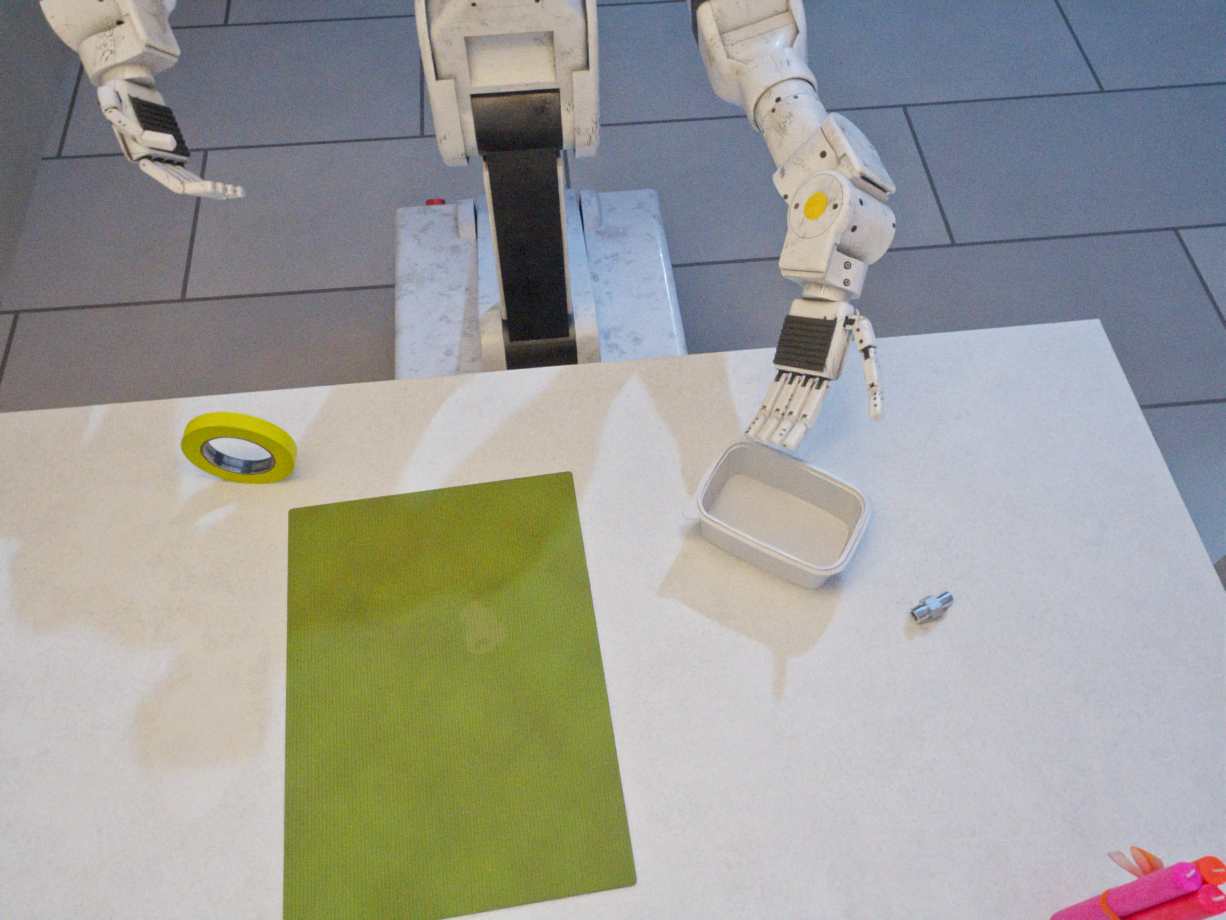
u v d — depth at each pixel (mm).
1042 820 1027
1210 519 2045
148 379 2207
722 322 2302
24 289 2336
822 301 1119
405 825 1016
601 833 1013
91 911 977
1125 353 2263
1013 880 997
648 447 1256
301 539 1182
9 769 1047
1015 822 1026
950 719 1080
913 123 2653
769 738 1068
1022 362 1329
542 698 1085
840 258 1087
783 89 1190
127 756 1054
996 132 2636
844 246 1100
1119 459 1252
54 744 1060
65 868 997
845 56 2792
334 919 971
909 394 1301
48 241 2413
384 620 1130
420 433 1264
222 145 2590
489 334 1637
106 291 2335
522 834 1012
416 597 1145
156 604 1142
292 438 1171
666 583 1160
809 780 1045
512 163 1411
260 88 2705
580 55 1276
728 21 1247
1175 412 2181
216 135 2609
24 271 2364
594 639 1120
